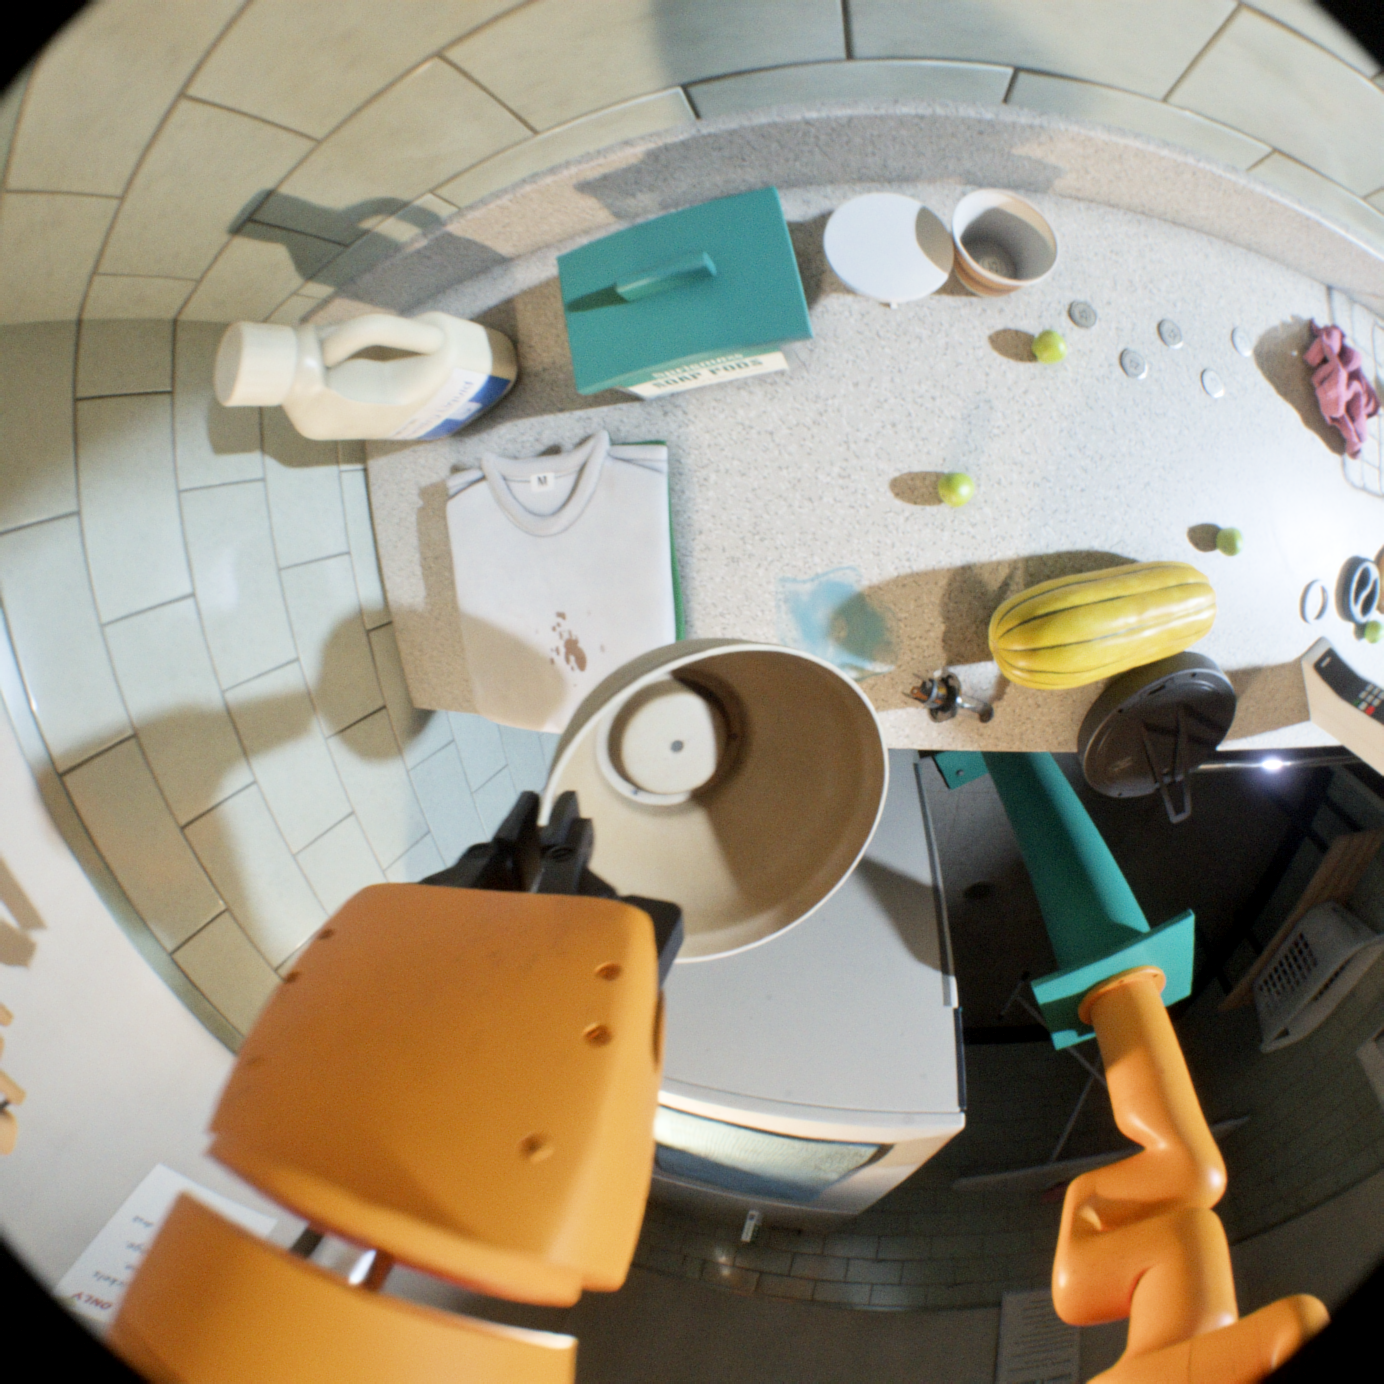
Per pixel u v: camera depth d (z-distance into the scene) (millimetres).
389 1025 69
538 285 337
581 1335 541
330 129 110
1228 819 1035
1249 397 192
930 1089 369
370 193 185
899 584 352
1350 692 180
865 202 216
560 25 91
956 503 300
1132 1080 258
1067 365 251
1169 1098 208
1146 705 268
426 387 298
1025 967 1485
